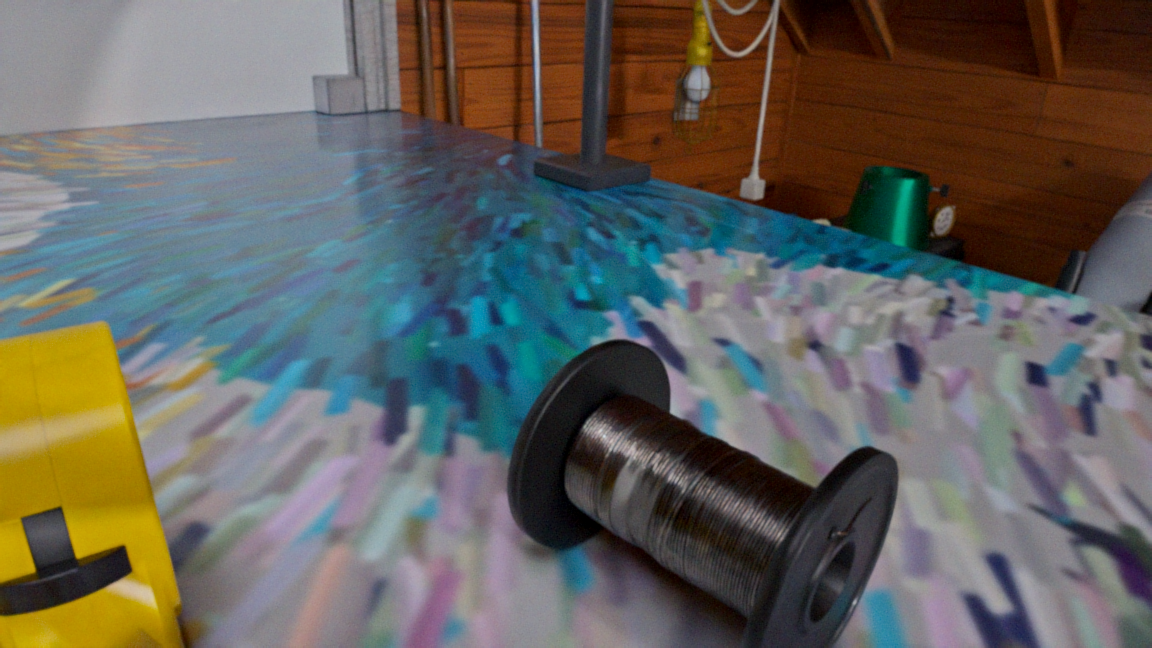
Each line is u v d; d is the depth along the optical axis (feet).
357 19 2.351
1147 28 5.576
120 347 0.823
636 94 6.466
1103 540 0.585
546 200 1.495
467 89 5.294
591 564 0.541
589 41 1.553
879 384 0.821
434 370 0.807
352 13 2.389
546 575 0.528
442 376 0.795
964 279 1.162
